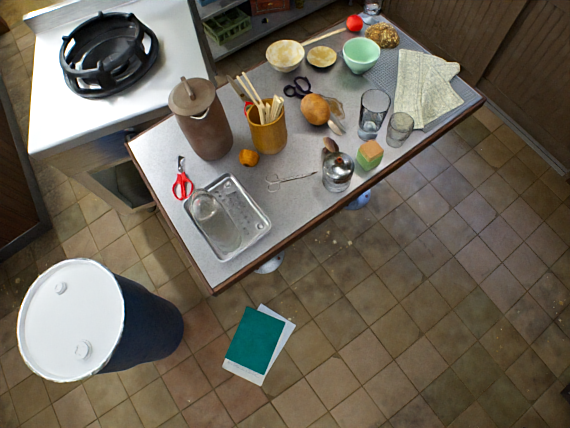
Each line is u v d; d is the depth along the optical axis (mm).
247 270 797
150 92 1109
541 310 1546
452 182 1843
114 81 1083
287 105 968
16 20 2714
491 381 1443
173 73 1135
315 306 1637
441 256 1689
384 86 973
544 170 1836
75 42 1190
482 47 1829
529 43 1609
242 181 883
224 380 1528
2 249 1740
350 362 1528
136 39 1075
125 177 1766
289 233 822
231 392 1505
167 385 1528
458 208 1782
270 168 892
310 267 1712
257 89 999
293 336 1589
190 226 844
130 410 1489
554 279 1598
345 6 2454
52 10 1230
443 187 1834
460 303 1593
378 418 1424
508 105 1943
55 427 1468
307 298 1655
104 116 1084
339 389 1484
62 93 1145
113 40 1240
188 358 1574
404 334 1559
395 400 1448
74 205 1933
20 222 1688
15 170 1836
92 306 1006
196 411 1478
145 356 1213
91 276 1044
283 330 1602
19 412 1501
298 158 899
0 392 1540
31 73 2419
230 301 1670
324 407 1459
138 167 922
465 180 1843
